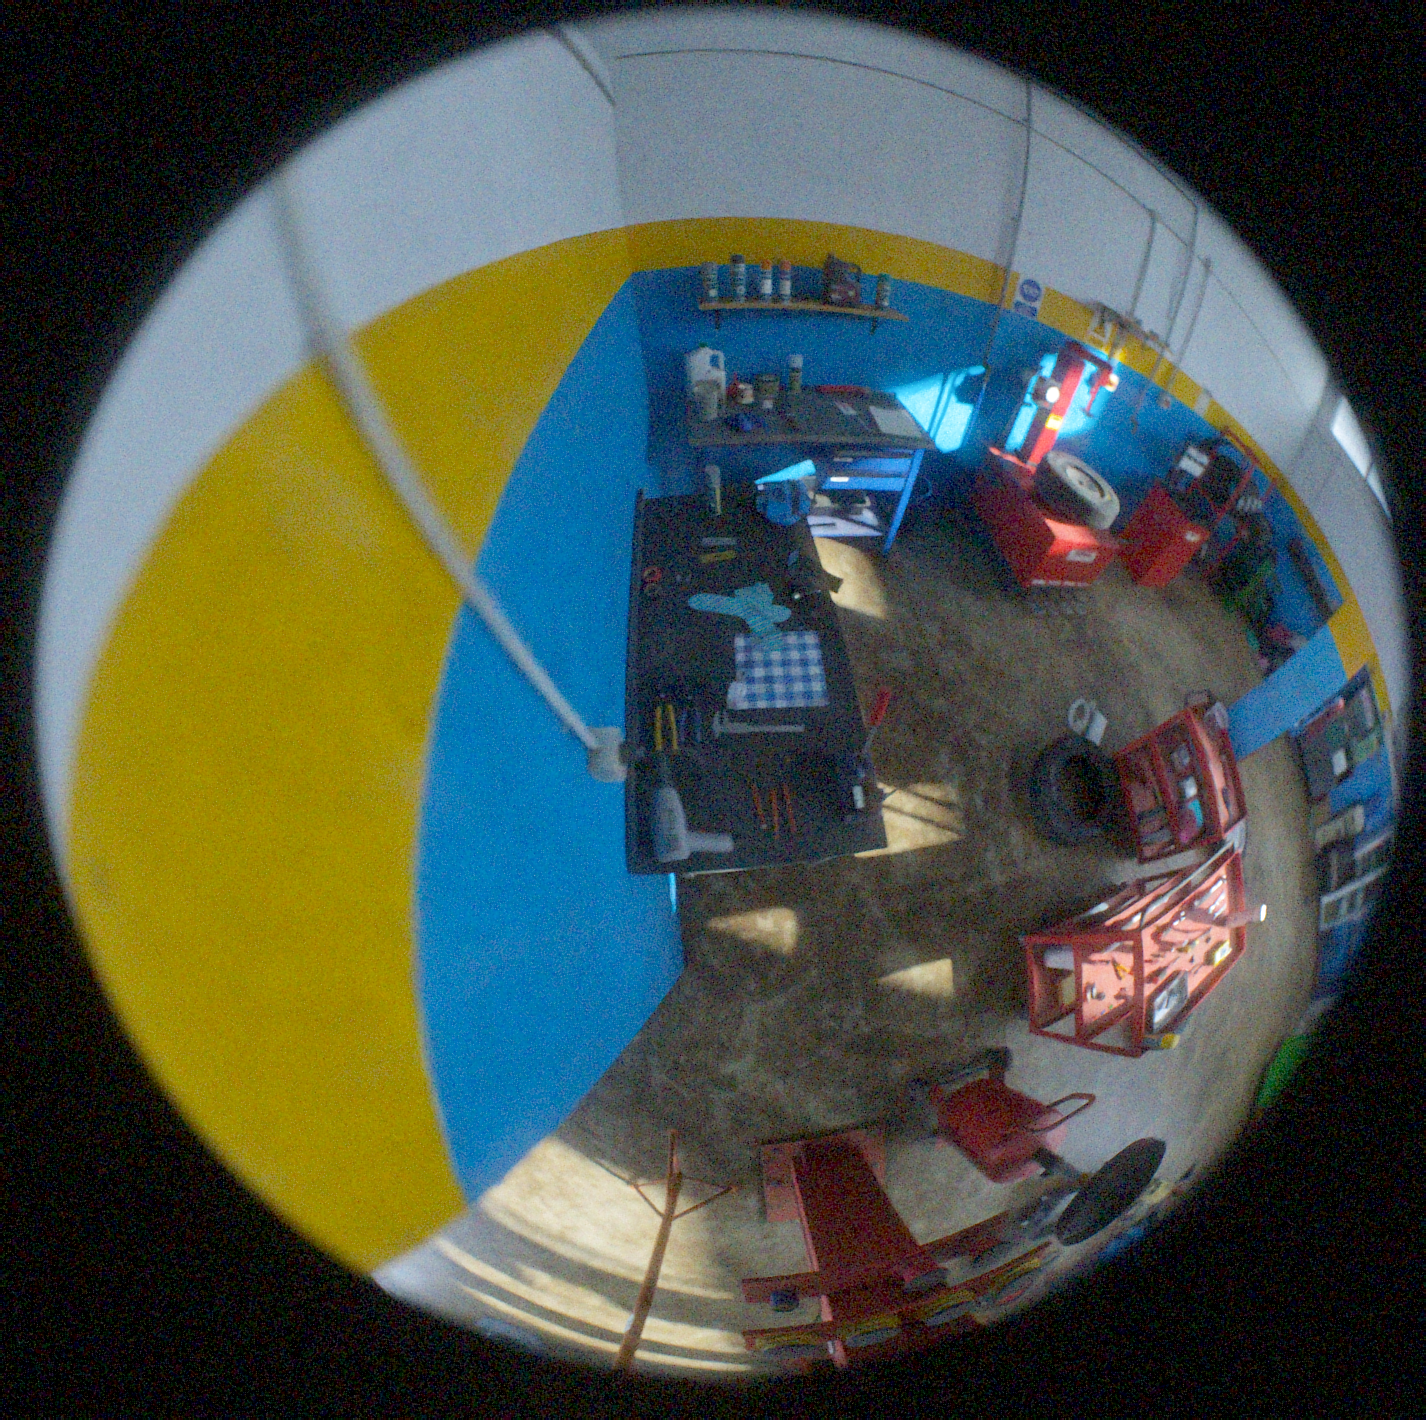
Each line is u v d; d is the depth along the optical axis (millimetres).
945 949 1497
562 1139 1094
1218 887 749
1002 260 1074
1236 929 623
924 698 2056
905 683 2098
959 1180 843
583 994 507
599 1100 1222
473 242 233
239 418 82
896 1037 1330
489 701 403
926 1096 1161
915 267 1257
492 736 403
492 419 388
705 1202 831
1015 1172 483
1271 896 1034
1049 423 1800
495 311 336
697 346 1736
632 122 542
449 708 328
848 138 620
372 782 219
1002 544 2302
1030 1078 1095
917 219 993
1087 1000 932
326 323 104
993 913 1545
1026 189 569
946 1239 274
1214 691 1975
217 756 97
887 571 2449
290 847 137
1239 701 1074
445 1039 209
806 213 1059
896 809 1808
